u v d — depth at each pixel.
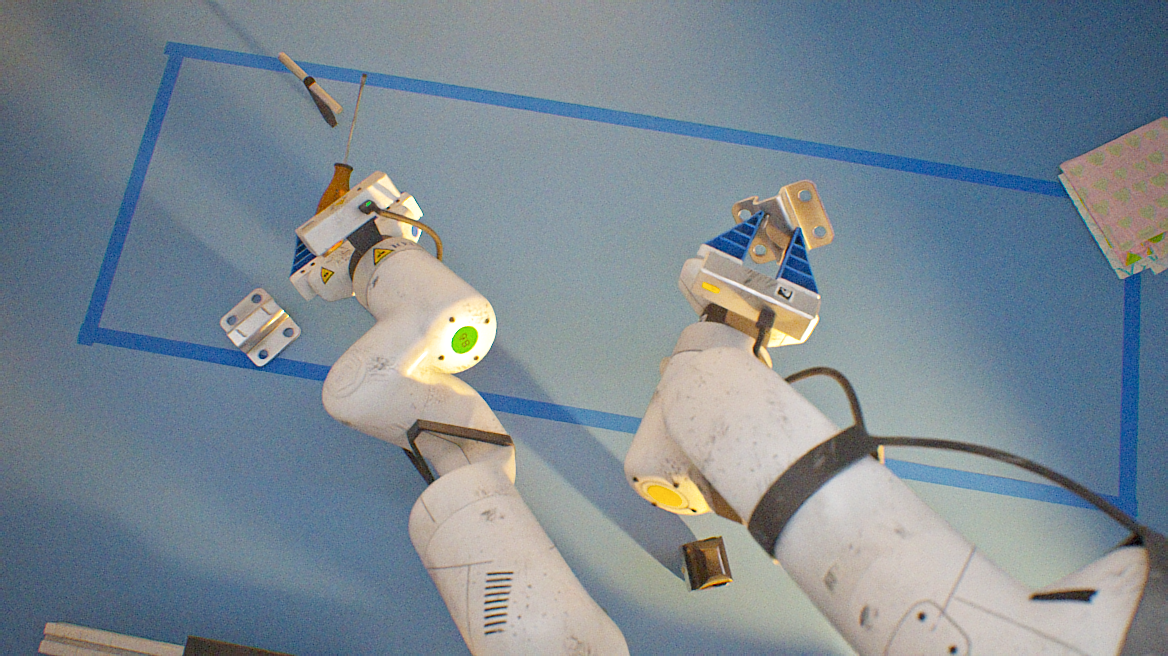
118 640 0.979
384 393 0.774
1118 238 1.104
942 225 1.120
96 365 1.091
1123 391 1.063
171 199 1.145
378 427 0.790
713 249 0.805
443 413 0.820
